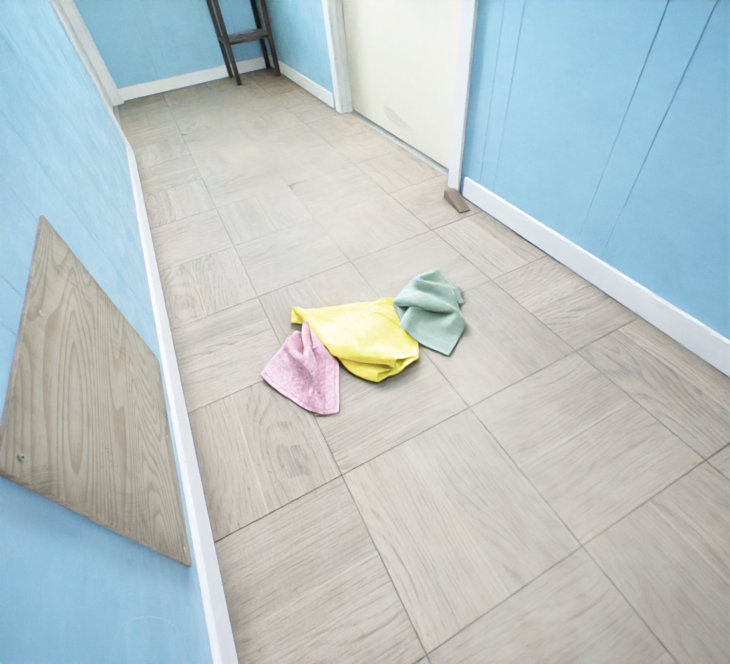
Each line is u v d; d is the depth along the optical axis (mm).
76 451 413
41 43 1072
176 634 463
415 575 626
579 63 847
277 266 1215
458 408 822
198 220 1451
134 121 2302
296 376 903
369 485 730
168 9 2435
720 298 780
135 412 608
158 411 712
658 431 751
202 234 1382
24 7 1058
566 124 932
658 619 563
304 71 2346
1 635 256
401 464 752
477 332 960
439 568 630
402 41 1467
